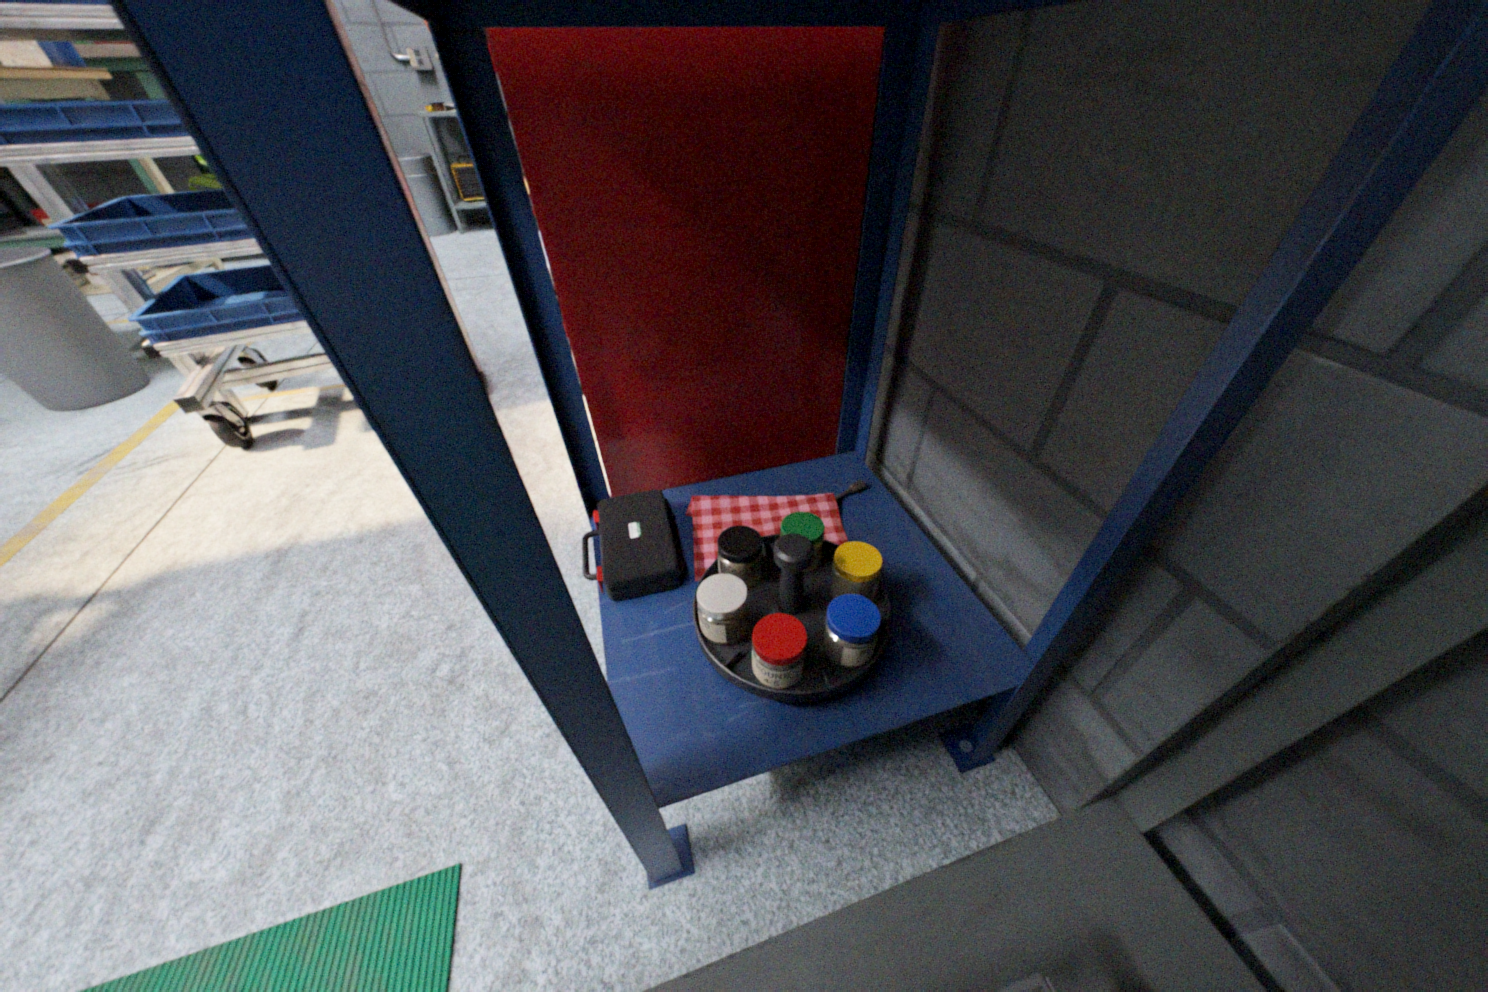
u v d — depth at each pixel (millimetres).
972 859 466
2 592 979
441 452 183
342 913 584
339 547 1057
